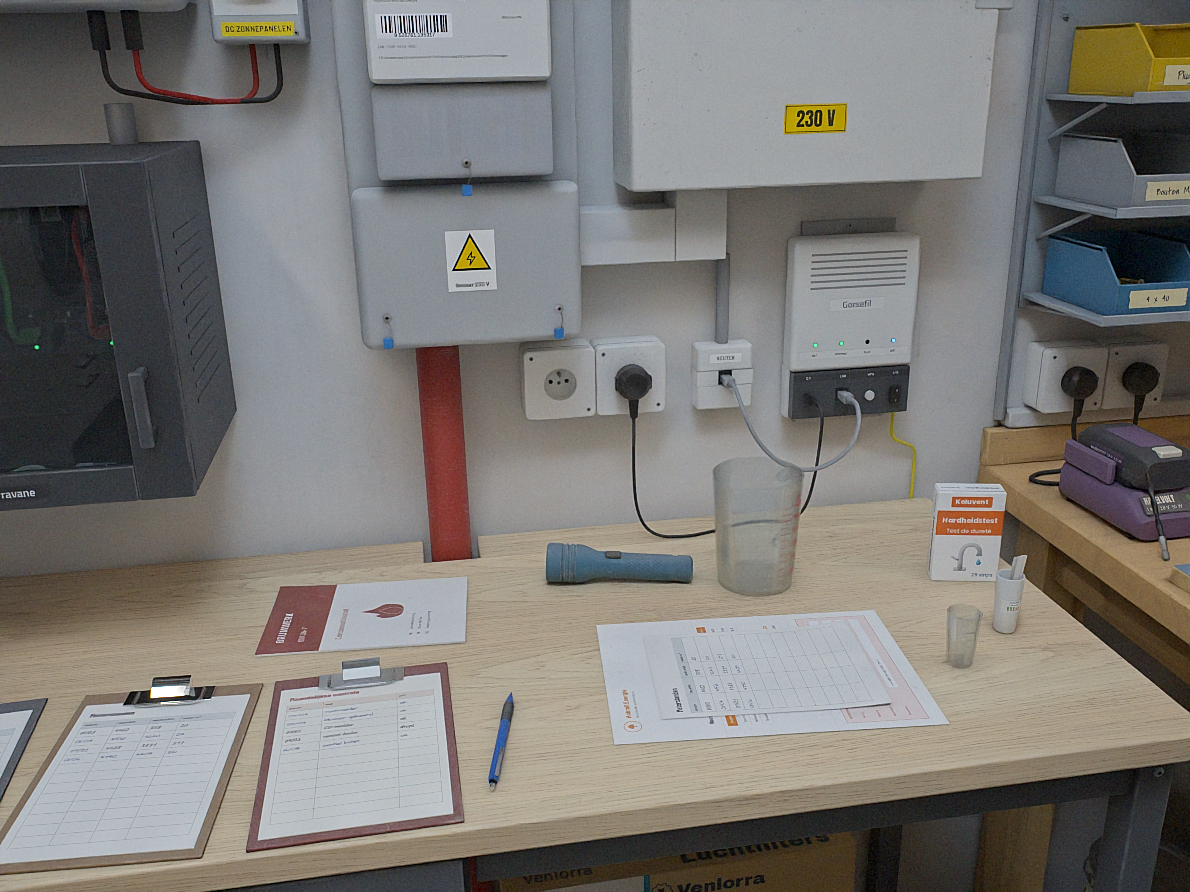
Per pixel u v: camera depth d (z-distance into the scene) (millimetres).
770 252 1299
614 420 1336
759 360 1342
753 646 1072
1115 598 1268
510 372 1292
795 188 1278
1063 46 1264
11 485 968
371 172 1094
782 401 1348
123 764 905
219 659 1071
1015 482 1369
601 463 1352
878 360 1324
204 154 1155
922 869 1669
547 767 897
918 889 1681
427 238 1091
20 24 1085
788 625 1113
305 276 1215
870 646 1070
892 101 1150
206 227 1149
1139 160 1308
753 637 1089
